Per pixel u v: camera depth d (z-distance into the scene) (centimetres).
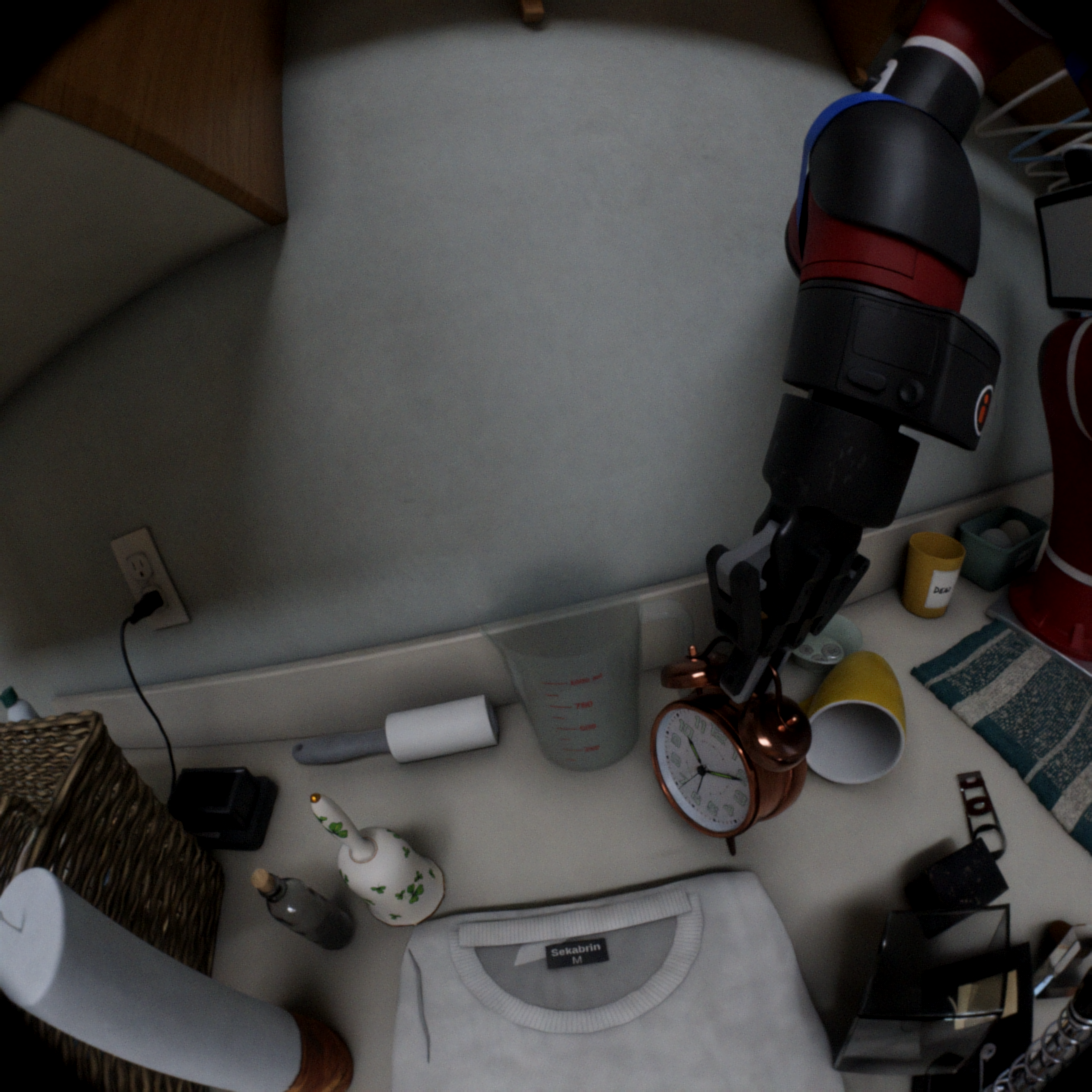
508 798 35.3
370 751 38.7
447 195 27.4
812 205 15.0
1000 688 30.9
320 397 32.3
